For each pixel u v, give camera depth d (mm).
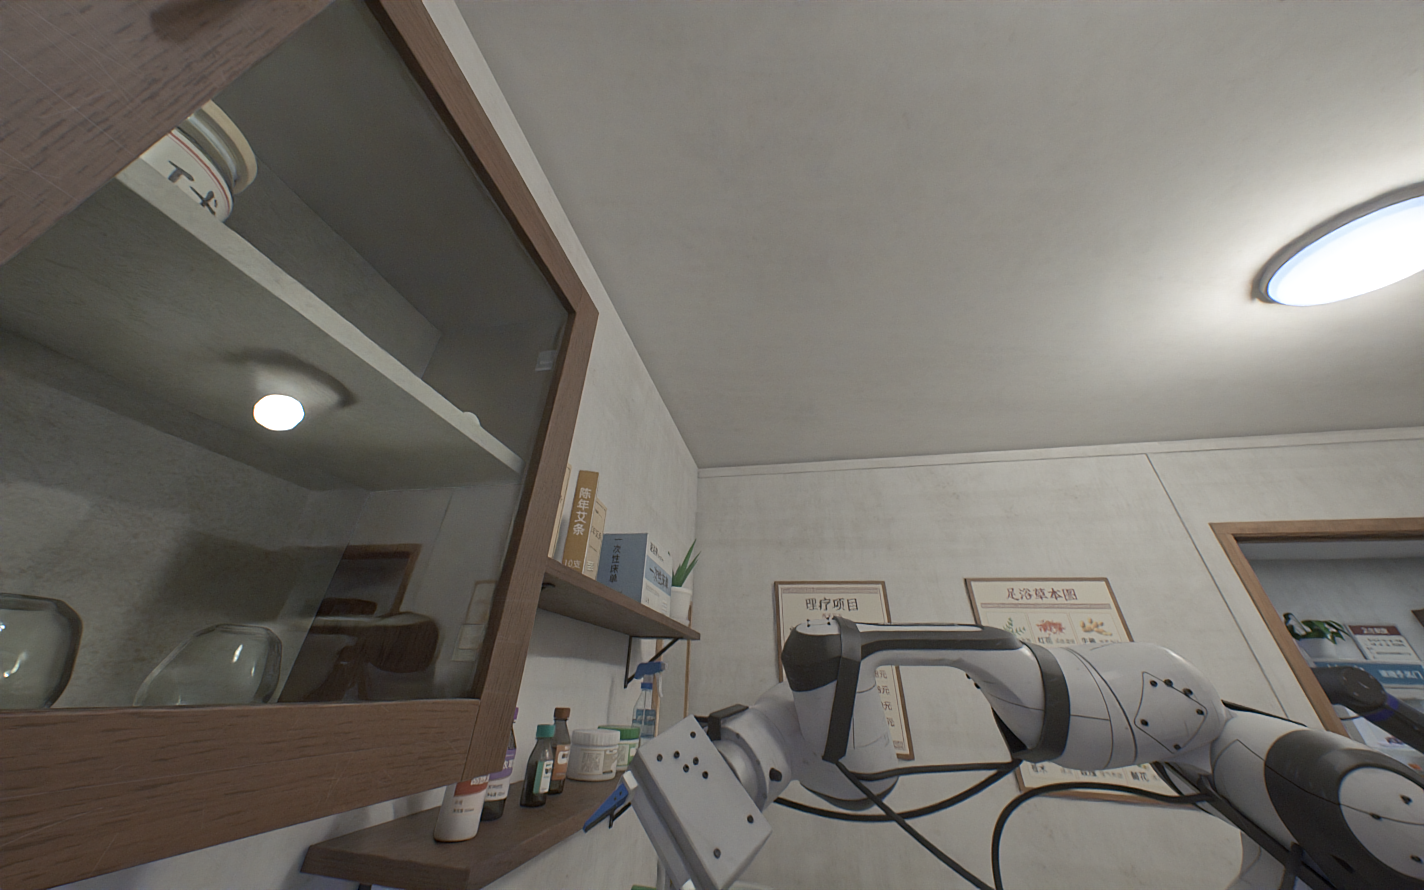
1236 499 1879
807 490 2313
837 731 459
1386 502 1763
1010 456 2161
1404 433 1856
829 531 2182
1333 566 3489
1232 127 936
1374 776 350
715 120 964
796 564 2137
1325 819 351
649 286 1375
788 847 1634
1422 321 1373
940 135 972
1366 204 1066
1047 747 434
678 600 1321
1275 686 1561
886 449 2232
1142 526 1904
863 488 2254
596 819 402
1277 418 1859
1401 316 1360
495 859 466
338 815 507
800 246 1230
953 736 1690
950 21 807
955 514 2094
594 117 968
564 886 929
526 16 825
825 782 467
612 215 1171
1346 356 1521
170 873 374
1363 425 1879
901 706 1760
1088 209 1104
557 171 1075
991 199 1092
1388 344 1464
